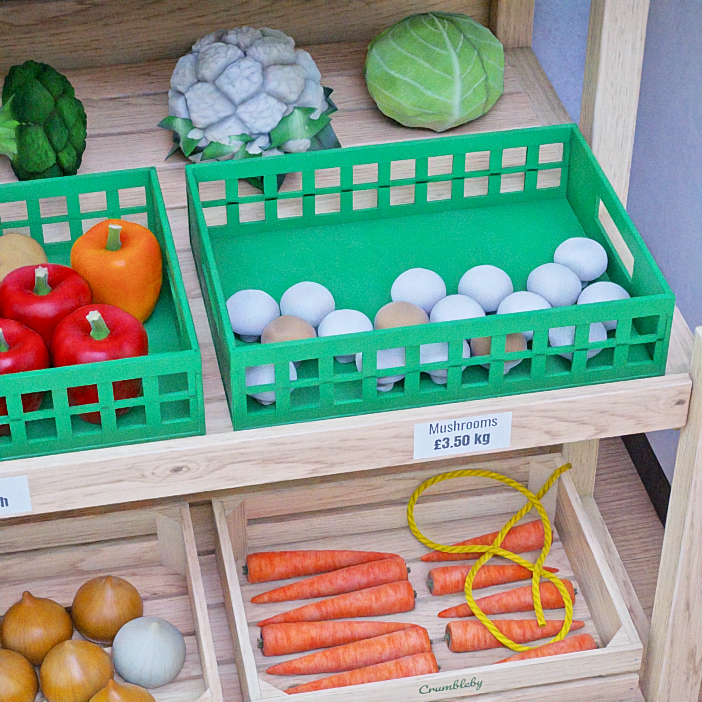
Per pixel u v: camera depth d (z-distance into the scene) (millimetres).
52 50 2014
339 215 1768
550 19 2143
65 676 1758
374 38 1885
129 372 1476
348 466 1539
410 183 1761
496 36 2082
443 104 1837
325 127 1842
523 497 1999
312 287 1618
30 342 1492
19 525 1887
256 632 1874
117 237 1600
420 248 1741
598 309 1531
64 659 1762
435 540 1980
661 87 2034
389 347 1511
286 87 1781
